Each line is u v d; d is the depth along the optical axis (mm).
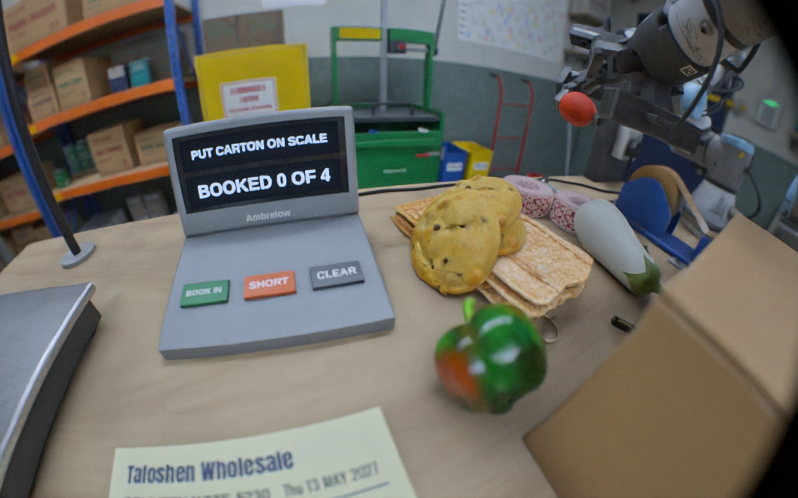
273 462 142
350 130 295
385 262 326
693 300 61
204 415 166
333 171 307
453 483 132
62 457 106
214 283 245
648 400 70
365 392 192
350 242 300
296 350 223
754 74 616
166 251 343
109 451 125
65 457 108
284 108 1373
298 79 1306
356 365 212
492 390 134
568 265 245
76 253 318
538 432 135
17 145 889
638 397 75
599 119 300
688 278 71
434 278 277
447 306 265
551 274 239
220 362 207
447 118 2066
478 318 156
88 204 1621
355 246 296
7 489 54
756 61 566
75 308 179
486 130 2199
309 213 319
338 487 131
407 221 379
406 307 265
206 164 269
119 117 1424
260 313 231
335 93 1525
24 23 591
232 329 217
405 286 291
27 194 1094
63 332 157
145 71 1103
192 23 1270
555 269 245
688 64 114
